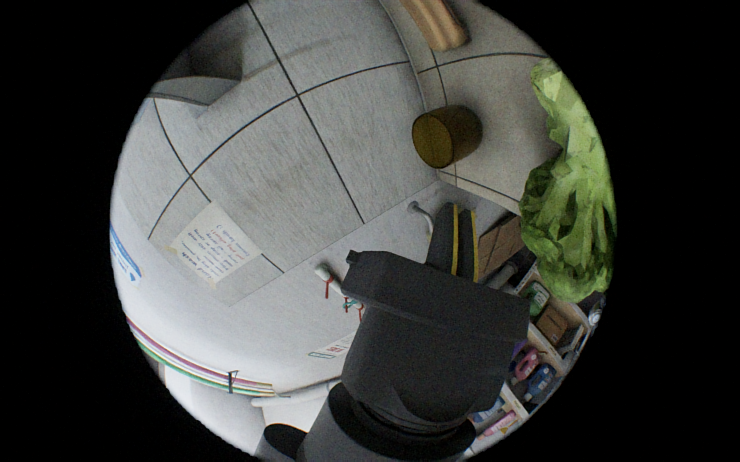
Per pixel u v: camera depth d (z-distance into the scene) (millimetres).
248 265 258
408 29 125
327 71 157
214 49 66
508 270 1042
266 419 747
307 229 271
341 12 100
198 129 125
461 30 66
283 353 502
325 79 162
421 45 138
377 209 307
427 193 347
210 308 272
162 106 66
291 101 164
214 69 89
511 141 135
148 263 148
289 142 192
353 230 311
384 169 269
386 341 52
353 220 299
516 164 146
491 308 54
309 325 446
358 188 269
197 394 380
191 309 247
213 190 175
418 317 55
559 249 55
